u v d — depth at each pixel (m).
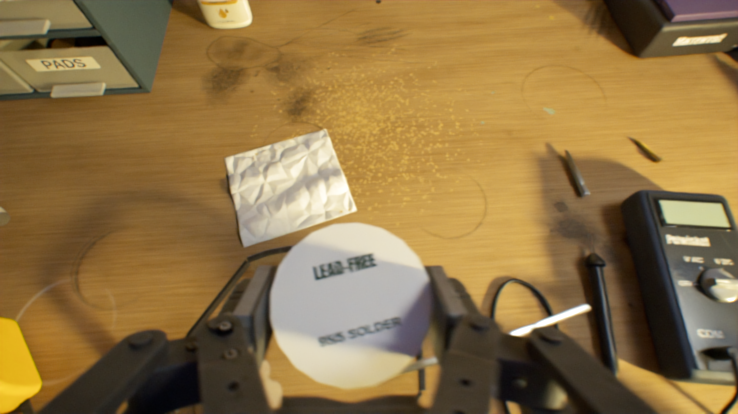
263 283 0.130
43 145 0.370
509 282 0.305
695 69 0.410
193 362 0.098
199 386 0.101
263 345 0.124
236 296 0.129
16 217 0.336
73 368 0.281
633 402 0.081
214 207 0.339
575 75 0.407
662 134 0.372
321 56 0.421
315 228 0.330
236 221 0.333
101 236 0.327
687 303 0.268
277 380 0.277
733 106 0.387
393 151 0.365
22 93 0.391
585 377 0.088
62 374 0.279
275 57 0.421
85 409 0.077
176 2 0.463
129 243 0.324
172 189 0.348
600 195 0.342
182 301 0.302
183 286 0.308
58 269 0.315
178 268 0.314
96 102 0.394
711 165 0.356
